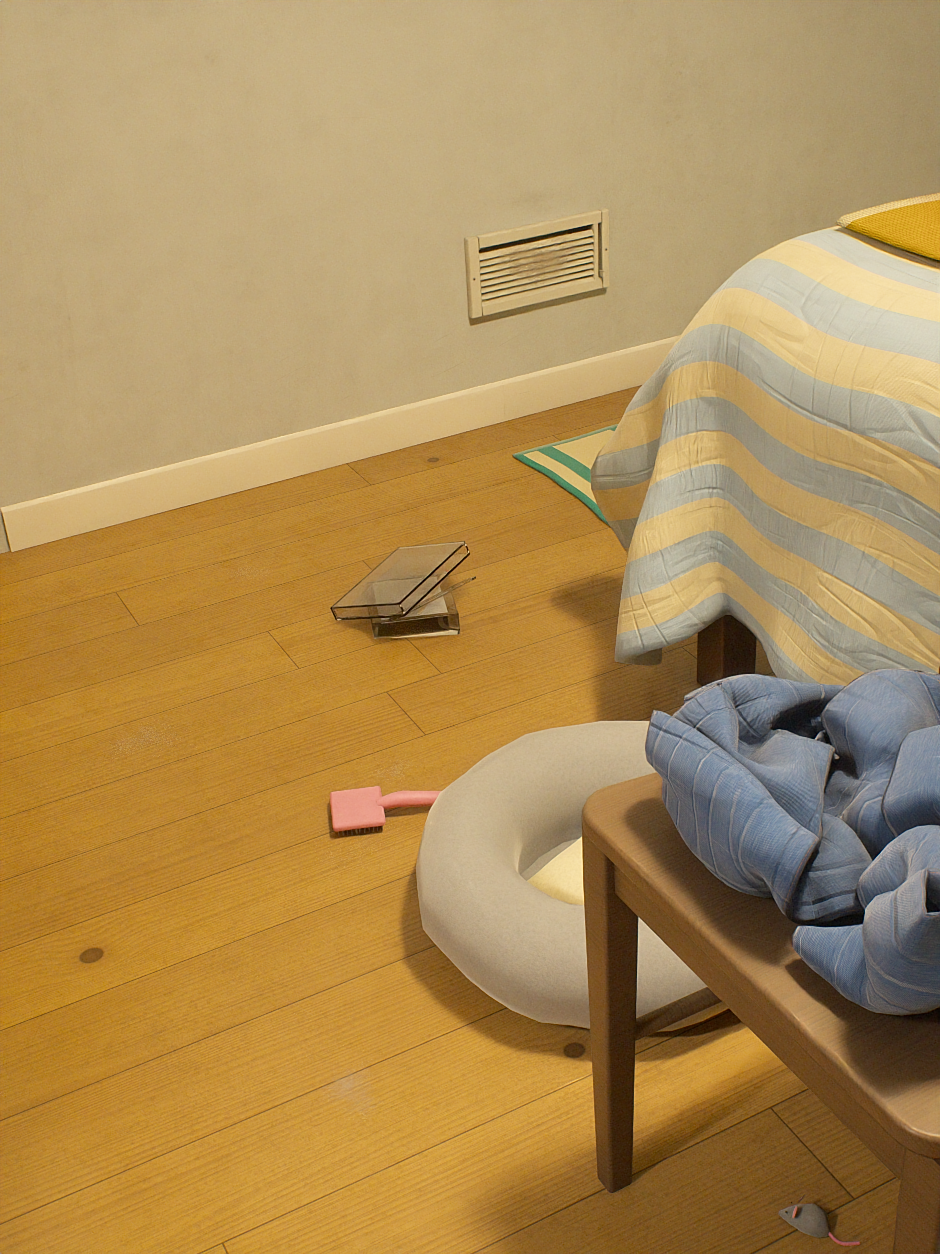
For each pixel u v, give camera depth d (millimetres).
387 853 1917
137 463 2717
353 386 2852
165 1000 1719
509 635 2344
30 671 2332
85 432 2648
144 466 2726
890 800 1123
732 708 1188
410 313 2842
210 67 2481
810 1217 1406
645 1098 1562
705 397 1908
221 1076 1619
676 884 1158
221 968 1758
